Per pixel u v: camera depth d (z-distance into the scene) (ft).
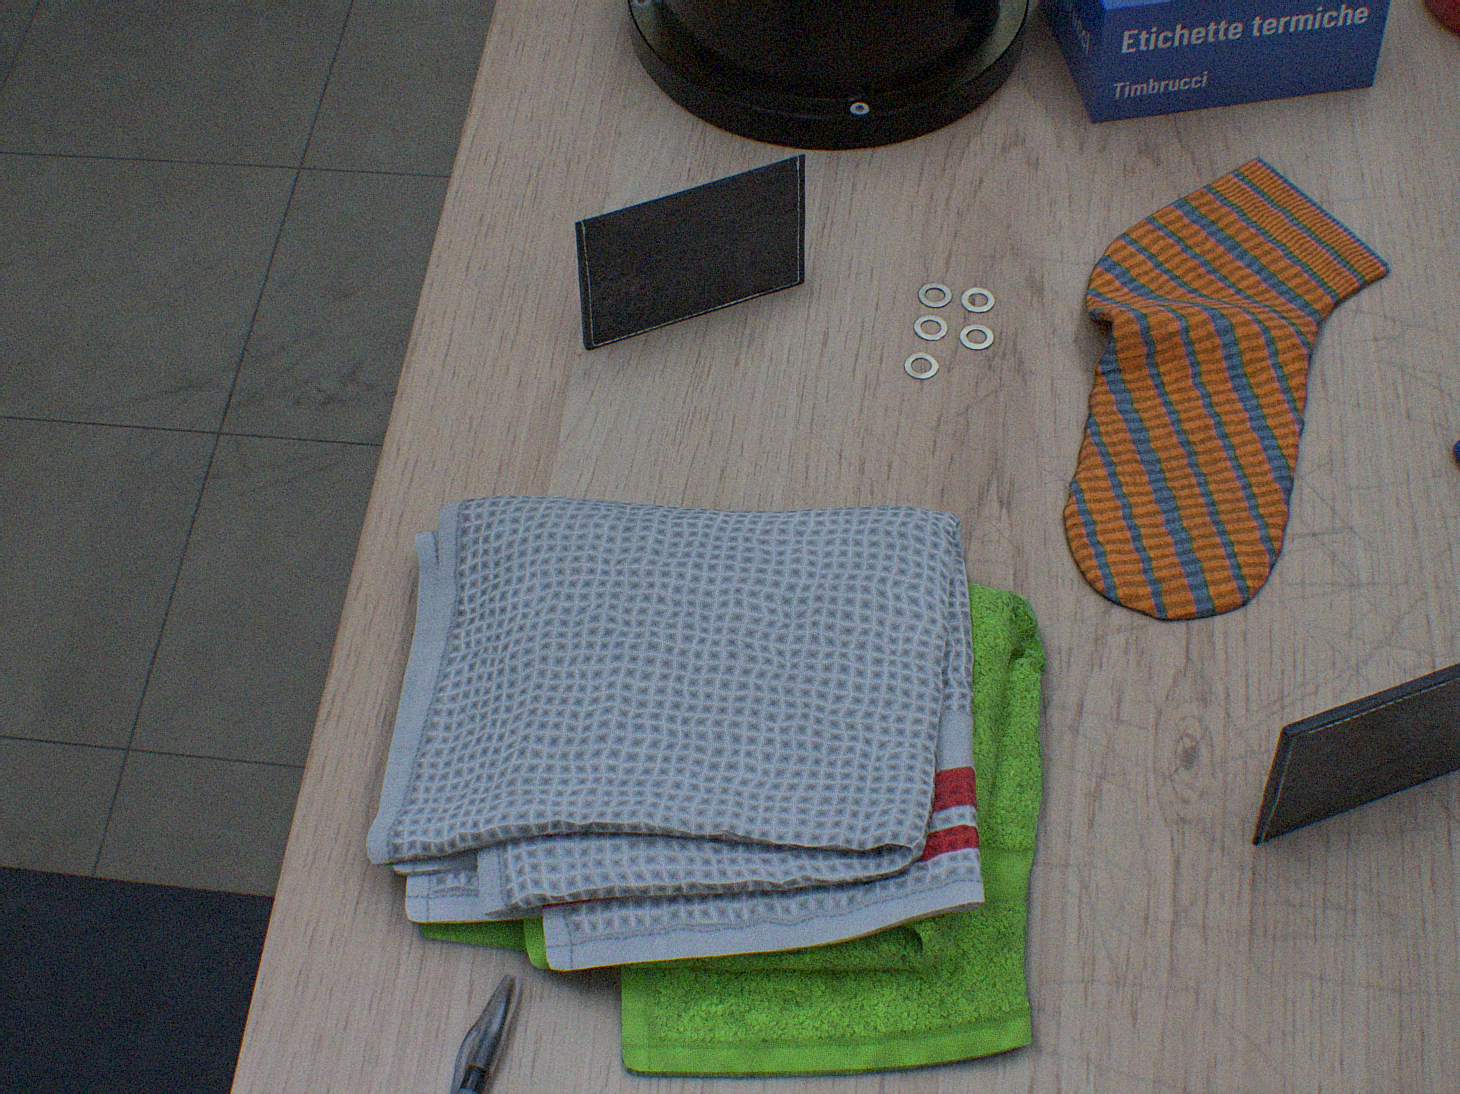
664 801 2.983
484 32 8.519
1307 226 3.794
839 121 3.868
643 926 2.982
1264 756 3.243
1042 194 3.858
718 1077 2.975
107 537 7.222
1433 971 3.048
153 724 6.832
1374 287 3.741
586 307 3.599
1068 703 3.295
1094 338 3.679
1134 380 3.601
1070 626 3.370
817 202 3.849
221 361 7.627
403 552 3.449
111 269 7.866
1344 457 3.543
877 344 3.674
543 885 2.978
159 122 8.271
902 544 3.218
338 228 7.962
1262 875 3.135
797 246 3.682
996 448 3.555
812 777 3.012
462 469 3.537
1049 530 3.467
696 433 3.574
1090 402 3.594
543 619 3.183
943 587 3.181
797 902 2.970
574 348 3.672
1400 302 3.723
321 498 7.305
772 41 3.817
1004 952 3.014
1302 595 3.398
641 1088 2.966
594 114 3.969
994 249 3.788
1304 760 3.029
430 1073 2.978
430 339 3.684
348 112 8.286
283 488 7.328
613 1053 2.994
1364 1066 2.972
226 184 8.089
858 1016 2.998
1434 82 4.017
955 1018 2.988
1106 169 3.891
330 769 3.238
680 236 3.570
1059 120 3.958
